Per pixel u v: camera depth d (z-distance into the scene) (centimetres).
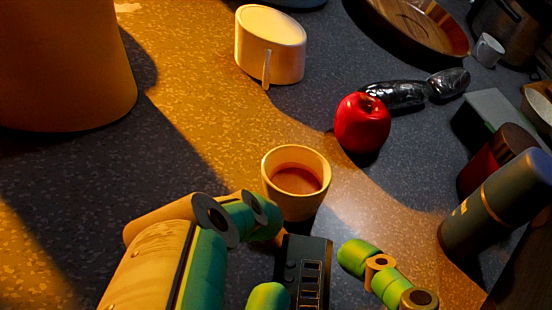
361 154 36.0
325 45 41.5
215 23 31.0
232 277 22.4
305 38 31.7
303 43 31.3
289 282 22.8
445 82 50.6
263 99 31.1
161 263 5.5
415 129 45.7
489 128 46.8
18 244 15.0
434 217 40.0
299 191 26.2
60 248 16.2
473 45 79.1
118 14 24.3
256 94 30.7
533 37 78.0
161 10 27.3
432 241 37.9
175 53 26.5
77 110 17.8
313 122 34.2
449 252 37.4
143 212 20.0
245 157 27.1
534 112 64.7
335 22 45.6
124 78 19.9
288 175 26.1
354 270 16.9
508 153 36.6
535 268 199.0
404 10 60.7
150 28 25.8
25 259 15.0
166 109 24.0
